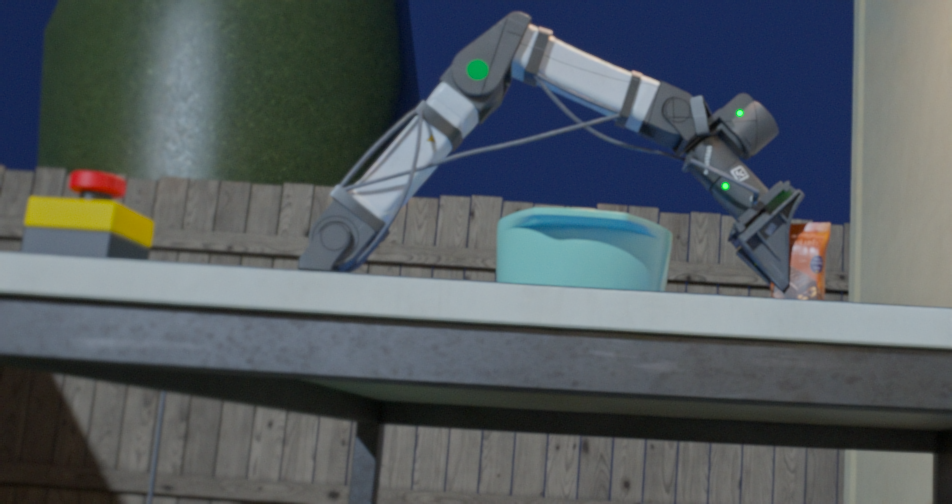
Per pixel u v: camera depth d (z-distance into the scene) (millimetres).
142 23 7544
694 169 1419
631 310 729
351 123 8231
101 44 7662
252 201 5176
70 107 7747
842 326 732
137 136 7477
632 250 1200
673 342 736
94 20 7728
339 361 724
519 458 5015
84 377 939
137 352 720
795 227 1419
